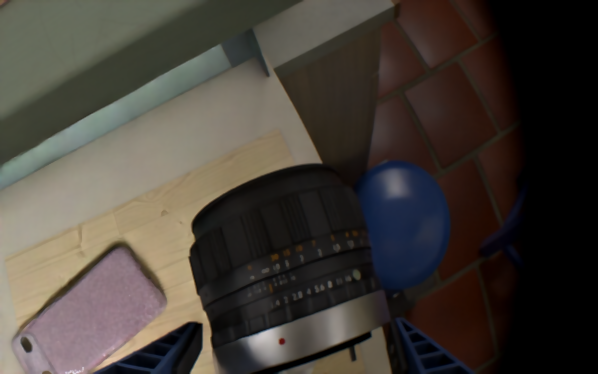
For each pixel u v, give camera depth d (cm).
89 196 47.9
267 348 10.8
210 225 13.7
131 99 43.9
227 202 13.1
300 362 10.6
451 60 82.3
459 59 80.3
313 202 11.2
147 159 44.8
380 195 66.8
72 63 9.8
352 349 10.3
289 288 11.1
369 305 9.9
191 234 40.0
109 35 9.3
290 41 46.5
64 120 11.2
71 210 48.8
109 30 9.4
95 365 42.0
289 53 46.3
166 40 9.1
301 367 30.0
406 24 93.3
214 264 12.9
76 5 10.1
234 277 12.2
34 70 10.4
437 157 84.0
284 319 10.7
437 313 76.4
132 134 46.5
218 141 40.5
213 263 13.1
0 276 52.4
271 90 37.9
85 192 48.3
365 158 81.9
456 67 80.9
